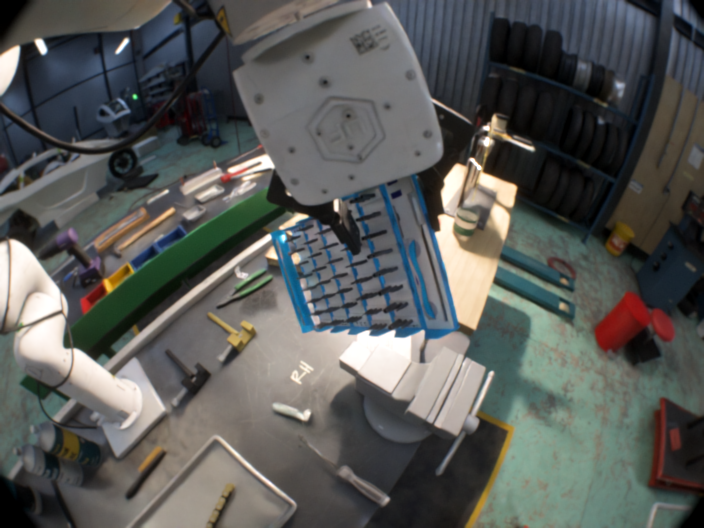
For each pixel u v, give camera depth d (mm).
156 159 4044
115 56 5732
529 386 1276
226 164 1306
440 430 299
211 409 426
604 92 1413
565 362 1364
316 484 345
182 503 265
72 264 686
